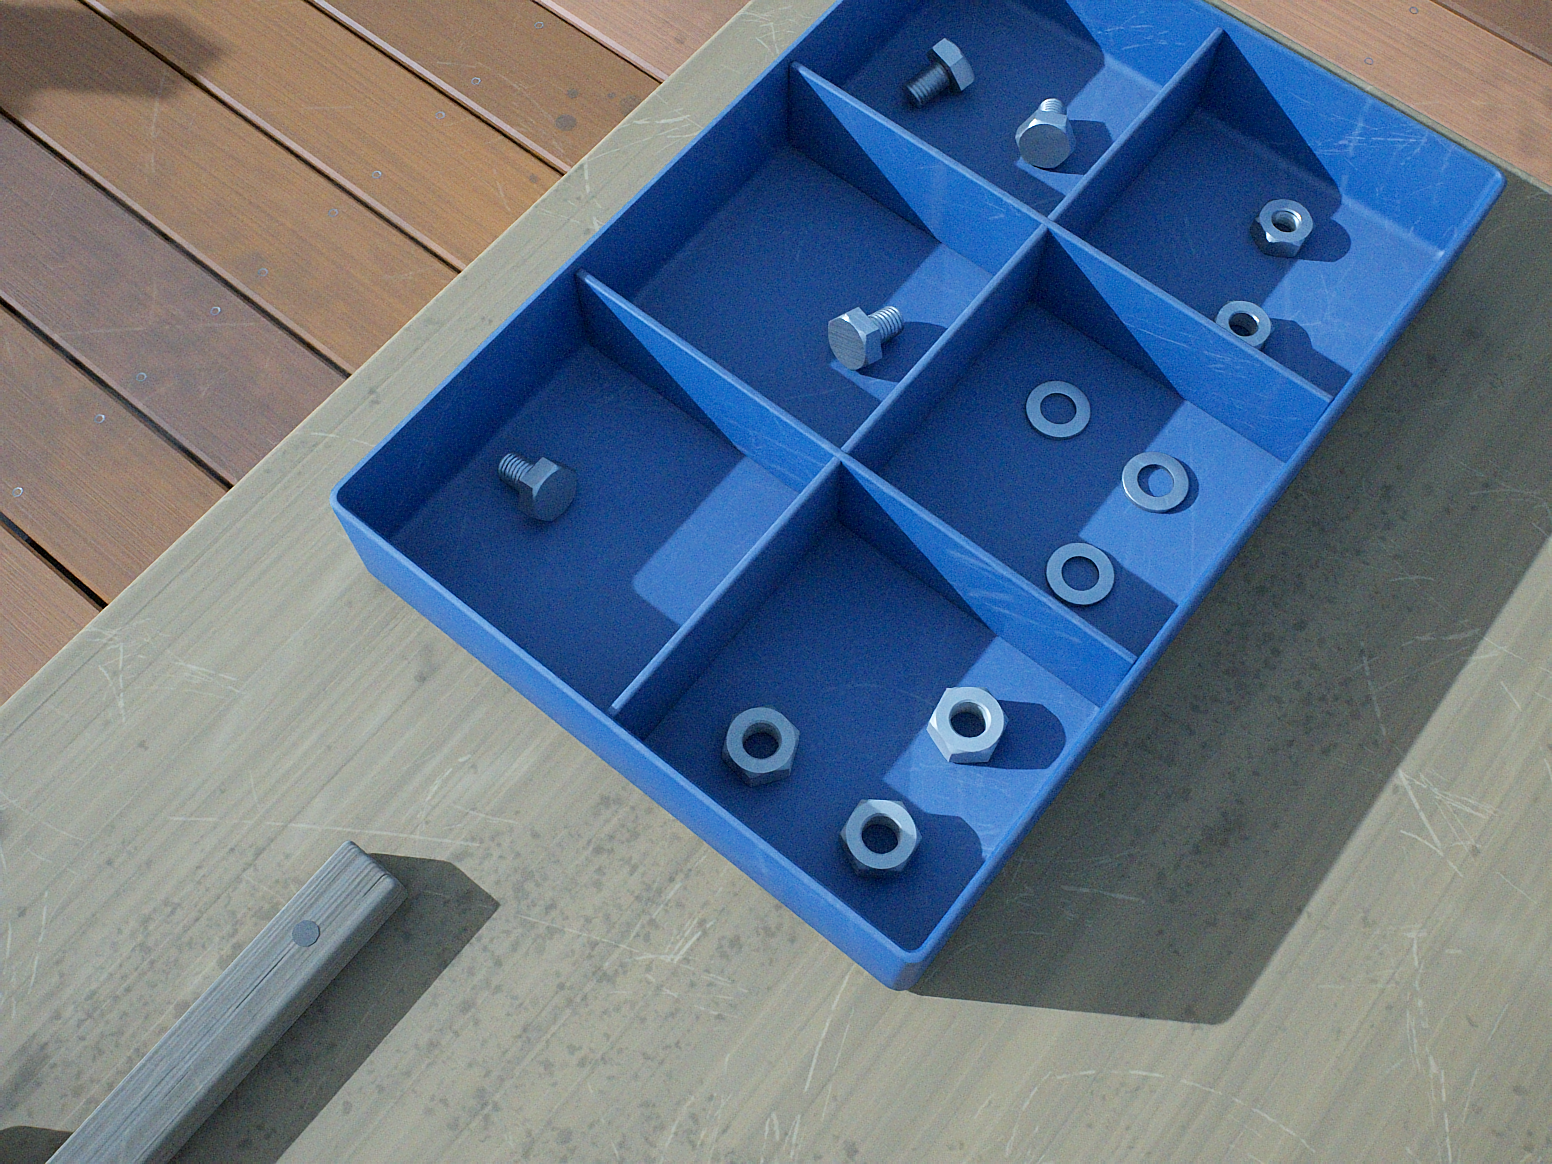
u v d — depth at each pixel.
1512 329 0.494
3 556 1.342
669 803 0.414
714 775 0.429
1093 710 0.437
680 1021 0.406
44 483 1.370
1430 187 0.484
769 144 0.507
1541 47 1.580
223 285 1.458
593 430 0.474
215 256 1.469
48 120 1.535
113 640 0.449
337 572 0.458
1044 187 0.511
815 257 0.500
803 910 0.403
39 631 1.313
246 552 0.461
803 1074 0.401
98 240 1.476
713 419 0.465
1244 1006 0.408
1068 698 0.439
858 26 0.509
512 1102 0.398
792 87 0.491
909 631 0.447
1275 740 0.438
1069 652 0.422
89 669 0.446
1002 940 0.415
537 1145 0.394
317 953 0.399
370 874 0.408
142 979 0.410
